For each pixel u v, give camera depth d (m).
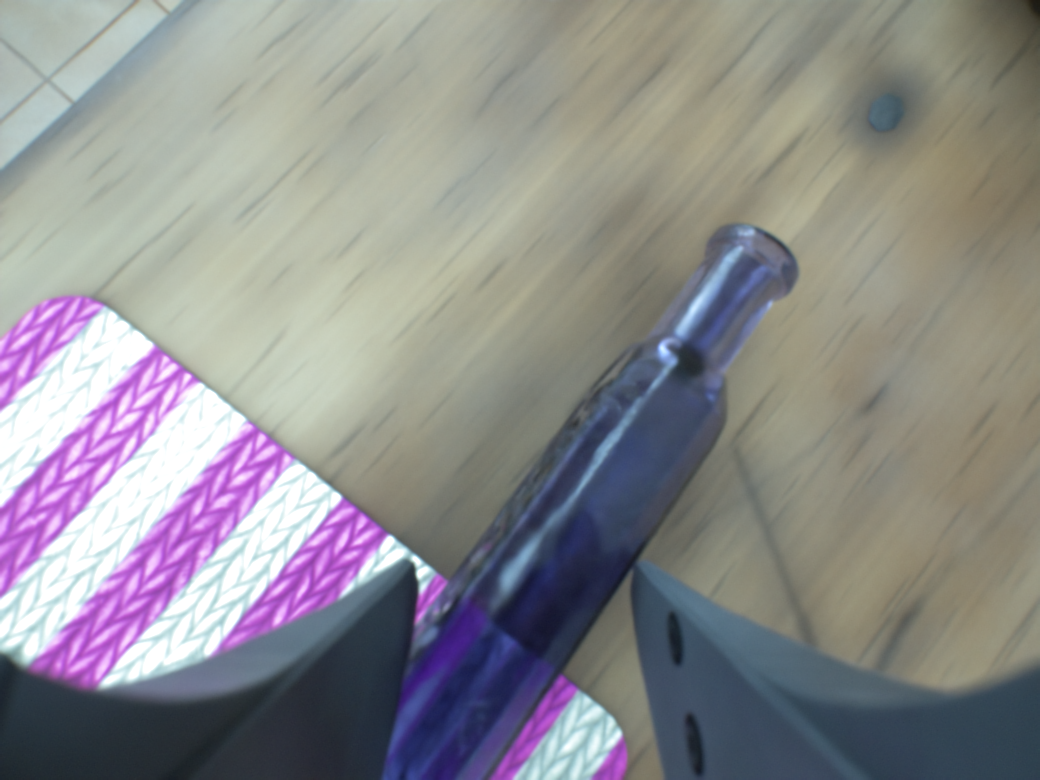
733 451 0.197
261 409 0.186
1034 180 0.215
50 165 0.188
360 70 0.199
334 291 0.192
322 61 0.199
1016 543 0.201
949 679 0.194
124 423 0.180
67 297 0.182
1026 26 0.221
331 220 0.194
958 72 0.217
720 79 0.209
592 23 0.207
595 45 0.207
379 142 0.198
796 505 0.196
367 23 0.201
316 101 0.197
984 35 0.219
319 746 0.081
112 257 0.187
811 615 0.193
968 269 0.210
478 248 0.197
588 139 0.203
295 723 0.073
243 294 0.189
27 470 0.176
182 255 0.189
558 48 0.206
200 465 0.180
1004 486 0.202
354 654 0.094
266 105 0.196
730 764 0.080
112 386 0.181
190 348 0.186
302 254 0.192
